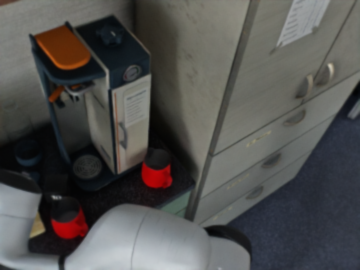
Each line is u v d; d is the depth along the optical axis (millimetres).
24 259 671
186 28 1027
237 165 1464
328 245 2174
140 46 934
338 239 2201
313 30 1018
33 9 1020
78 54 839
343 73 1439
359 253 2165
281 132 1500
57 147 1319
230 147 1278
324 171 2454
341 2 1003
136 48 928
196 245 612
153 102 1423
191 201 1557
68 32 890
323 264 2109
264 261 2086
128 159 1215
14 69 1120
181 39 1071
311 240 2181
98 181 1235
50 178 1177
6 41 1040
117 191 1248
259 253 2109
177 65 1155
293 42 1001
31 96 1234
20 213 689
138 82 965
